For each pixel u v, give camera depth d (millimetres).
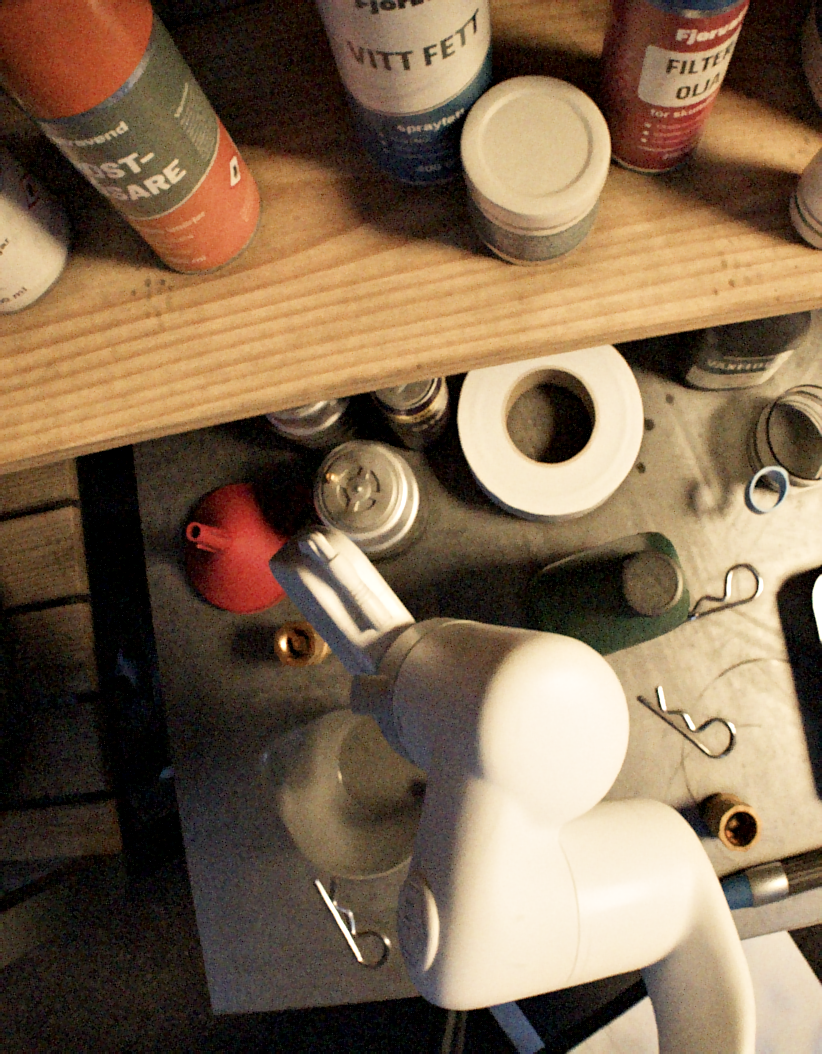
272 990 784
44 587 932
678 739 760
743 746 752
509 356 390
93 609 956
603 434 738
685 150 365
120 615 1564
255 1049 1645
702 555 771
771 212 373
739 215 375
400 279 391
